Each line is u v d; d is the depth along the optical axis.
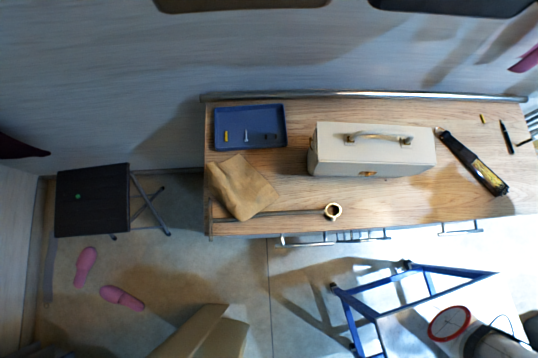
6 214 1.160
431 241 1.417
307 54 0.582
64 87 0.617
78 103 0.699
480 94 0.711
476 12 0.332
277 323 1.301
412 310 0.722
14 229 1.199
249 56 0.580
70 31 0.446
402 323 0.713
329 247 1.401
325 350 1.271
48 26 0.428
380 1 0.320
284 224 0.633
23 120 0.756
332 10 0.454
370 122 0.702
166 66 0.589
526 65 0.501
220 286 1.340
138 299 1.305
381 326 0.711
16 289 1.177
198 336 0.771
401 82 0.699
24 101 0.654
